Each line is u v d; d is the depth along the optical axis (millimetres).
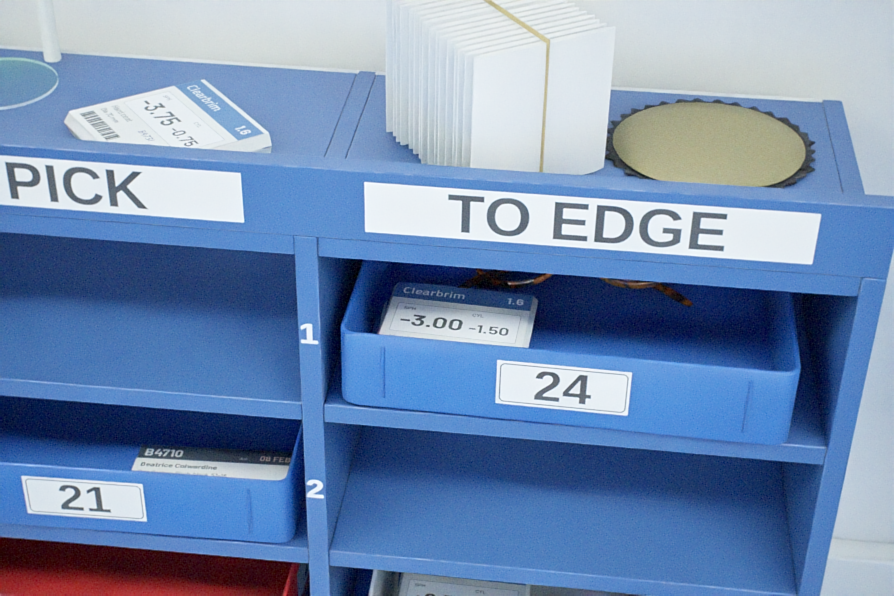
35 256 918
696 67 912
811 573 822
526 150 764
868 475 1069
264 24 928
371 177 715
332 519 861
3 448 919
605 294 883
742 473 921
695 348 838
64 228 753
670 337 846
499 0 784
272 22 927
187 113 818
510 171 716
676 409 766
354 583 979
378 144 823
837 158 818
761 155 812
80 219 749
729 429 768
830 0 879
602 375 760
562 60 747
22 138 734
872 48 893
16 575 977
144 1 929
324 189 722
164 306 874
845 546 1095
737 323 860
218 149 787
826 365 795
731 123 845
